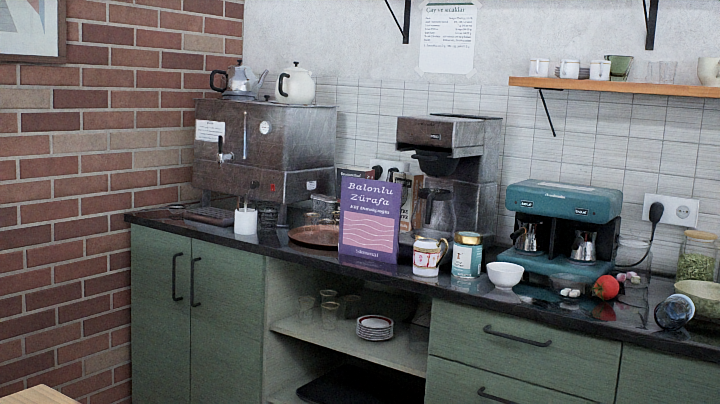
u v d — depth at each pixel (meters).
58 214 2.295
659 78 2.027
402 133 2.055
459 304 1.806
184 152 2.724
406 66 2.496
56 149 2.255
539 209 1.961
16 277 2.198
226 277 2.274
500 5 2.275
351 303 2.490
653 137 2.047
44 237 2.263
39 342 2.298
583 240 1.900
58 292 2.335
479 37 2.328
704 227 1.995
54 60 2.178
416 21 2.453
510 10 2.258
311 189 2.503
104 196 2.439
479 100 2.344
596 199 1.876
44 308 2.301
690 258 1.885
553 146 2.220
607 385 1.611
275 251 2.115
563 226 2.034
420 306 2.499
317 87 2.715
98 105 2.366
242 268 2.229
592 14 2.114
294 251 2.098
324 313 2.367
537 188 1.966
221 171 2.533
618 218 2.008
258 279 2.195
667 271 2.066
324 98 2.702
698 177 1.989
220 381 2.347
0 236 2.133
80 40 2.276
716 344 1.484
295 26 2.754
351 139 2.653
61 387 2.397
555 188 1.966
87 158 2.360
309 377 2.436
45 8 2.140
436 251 1.892
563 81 1.944
